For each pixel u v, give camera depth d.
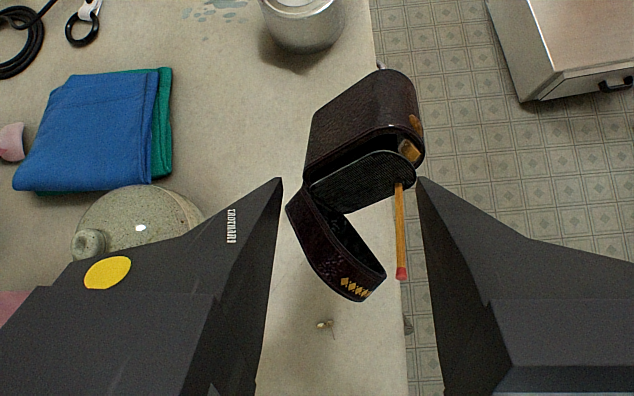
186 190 0.310
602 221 0.975
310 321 0.277
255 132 0.312
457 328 0.067
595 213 0.982
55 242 0.317
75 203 0.322
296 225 0.109
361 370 0.266
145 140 0.292
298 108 0.312
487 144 1.057
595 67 0.868
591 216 0.982
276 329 0.279
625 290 0.054
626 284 0.055
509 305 0.051
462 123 1.079
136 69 0.330
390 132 0.105
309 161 0.125
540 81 0.922
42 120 0.321
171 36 0.343
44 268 0.314
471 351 0.060
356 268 0.090
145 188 0.241
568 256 0.063
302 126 0.308
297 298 0.282
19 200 0.331
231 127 0.316
